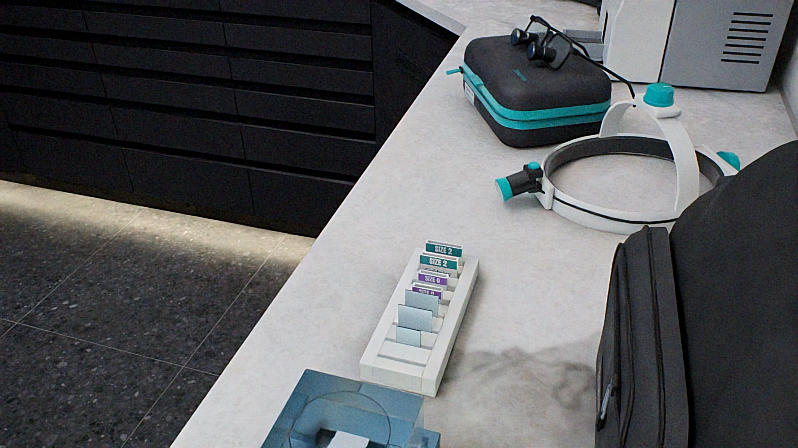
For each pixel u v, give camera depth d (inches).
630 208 29.91
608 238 28.06
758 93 40.07
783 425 11.33
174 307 80.63
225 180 87.79
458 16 53.05
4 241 92.55
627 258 17.59
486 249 27.57
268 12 71.89
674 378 13.61
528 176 29.03
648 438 12.98
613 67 40.98
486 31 49.97
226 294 82.48
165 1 75.15
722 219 15.71
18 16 83.14
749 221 14.64
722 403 12.38
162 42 80.02
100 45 81.64
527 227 28.82
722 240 15.41
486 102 35.30
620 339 16.02
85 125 90.23
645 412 13.26
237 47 75.63
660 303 15.53
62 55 84.48
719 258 15.22
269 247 90.41
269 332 23.73
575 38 46.01
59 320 78.97
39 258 89.16
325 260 27.14
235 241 91.68
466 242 28.00
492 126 35.24
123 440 64.61
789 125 36.49
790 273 12.32
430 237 28.33
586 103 33.47
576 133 34.39
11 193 103.22
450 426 20.23
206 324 78.08
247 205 89.09
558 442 19.68
